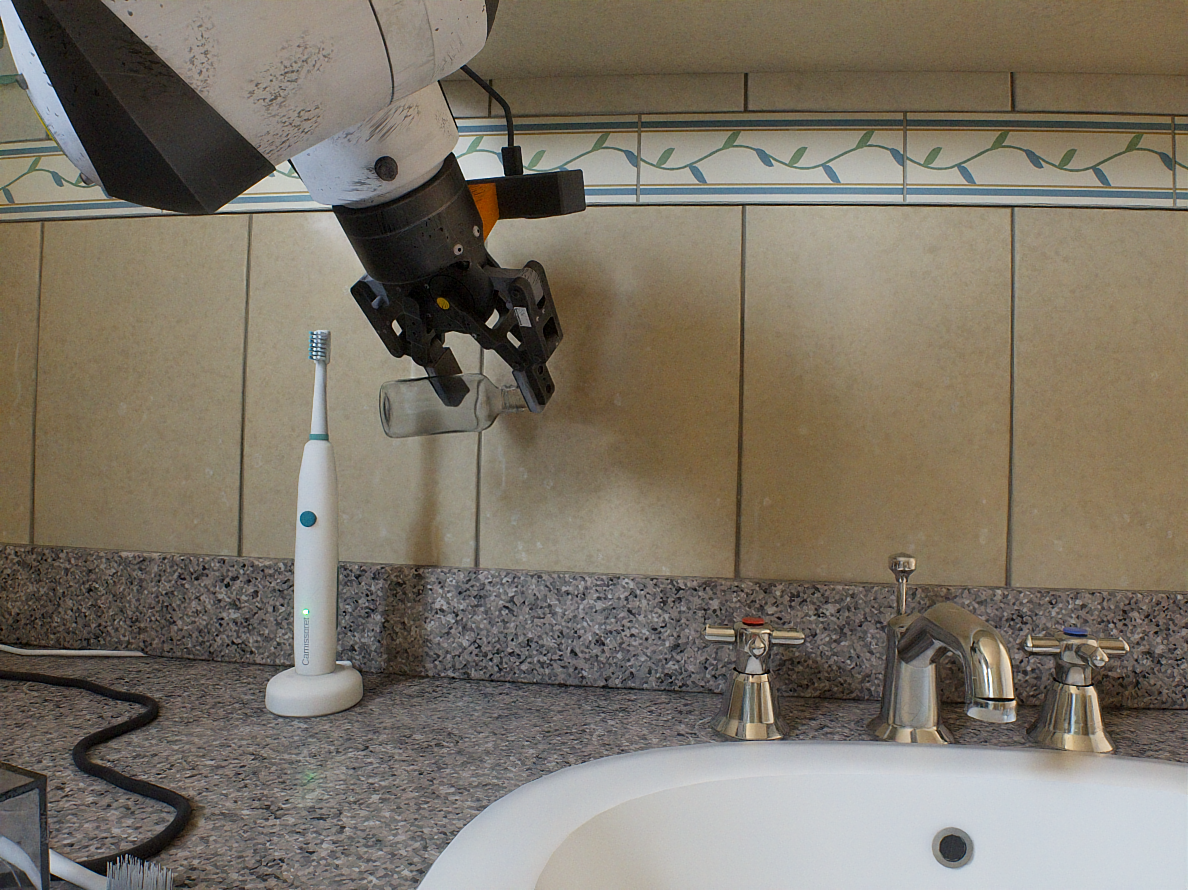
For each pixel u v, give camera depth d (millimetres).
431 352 522
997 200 570
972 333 573
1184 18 480
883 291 580
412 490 619
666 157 598
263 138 271
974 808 406
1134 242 560
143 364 646
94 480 651
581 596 584
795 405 587
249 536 634
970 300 573
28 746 429
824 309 585
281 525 631
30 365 658
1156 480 557
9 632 637
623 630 580
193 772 409
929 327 577
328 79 270
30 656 605
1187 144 555
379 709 521
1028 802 402
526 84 611
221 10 240
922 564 576
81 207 653
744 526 590
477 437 614
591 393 604
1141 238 559
